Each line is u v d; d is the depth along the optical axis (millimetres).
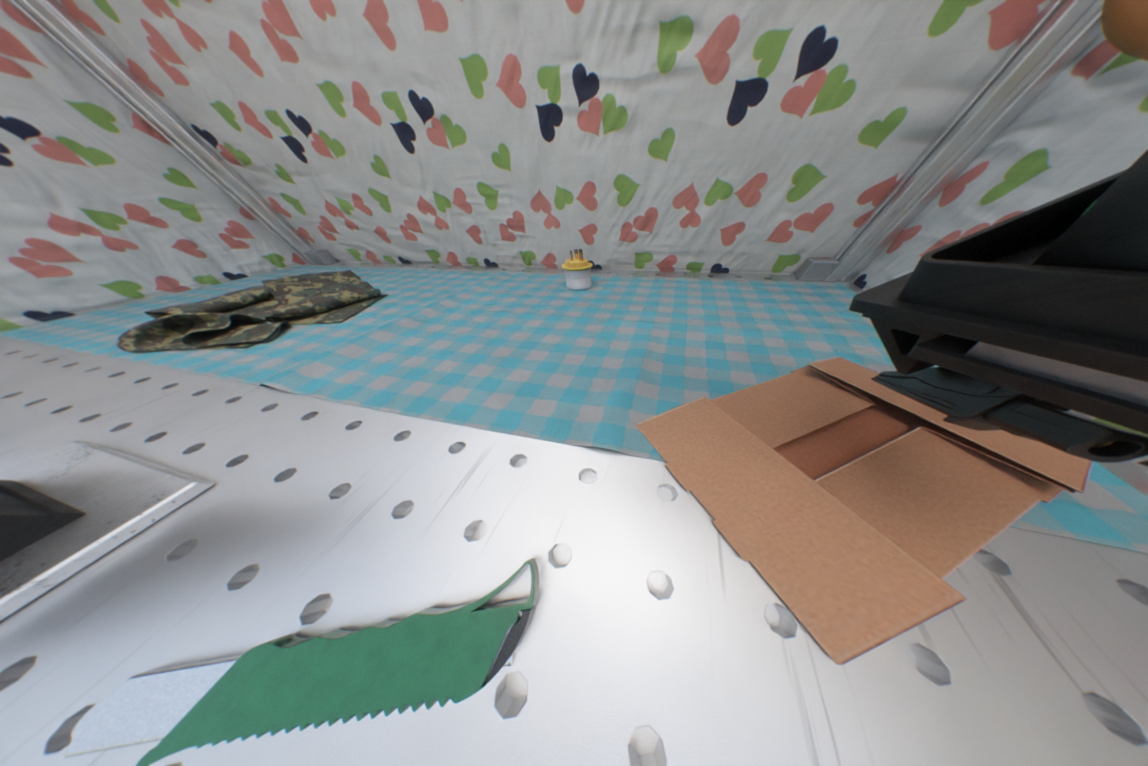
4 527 113
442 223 488
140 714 80
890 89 250
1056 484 122
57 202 371
